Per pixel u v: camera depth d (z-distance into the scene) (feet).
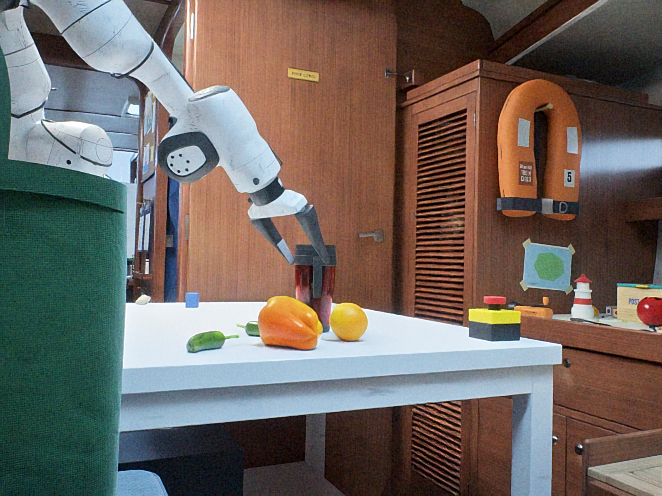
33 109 3.458
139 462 3.701
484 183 6.129
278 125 6.608
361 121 7.056
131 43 3.048
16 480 1.420
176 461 3.796
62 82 13.442
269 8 6.580
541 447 3.409
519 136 5.973
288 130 6.658
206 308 5.309
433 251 7.357
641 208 6.760
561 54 7.616
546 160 6.361
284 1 6.657
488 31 8.215
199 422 2.586
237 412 2.658
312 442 6.270
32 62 3.314
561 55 7.651
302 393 2.791
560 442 4.993
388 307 7.183
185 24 6.499
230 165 3.285
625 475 3.201
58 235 1.474
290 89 6.675
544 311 5.772
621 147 7.003
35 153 3.484
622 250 6.989
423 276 6.983
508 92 6.280
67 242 1.485
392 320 4.627
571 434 4.890
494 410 5.749
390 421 7.470
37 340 1.446
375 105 7.140
